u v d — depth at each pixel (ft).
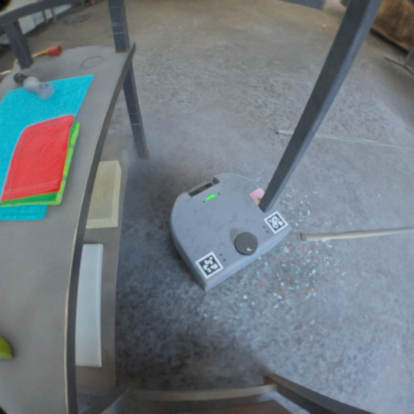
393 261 3.035
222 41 5.491
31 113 1.518
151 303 2.589
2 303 0.916
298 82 4.838
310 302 2.718
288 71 5.029
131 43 2.077
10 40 1.516
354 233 3.181
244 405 2.020
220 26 6.031
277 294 2.746
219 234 2.475
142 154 3.410
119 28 1.746
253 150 3.724
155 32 5.592
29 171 1.195
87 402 1.954
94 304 2.102
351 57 1.020
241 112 4.125
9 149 1.345
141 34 5.512
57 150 1.277
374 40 7.833
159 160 3.493
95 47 2.039
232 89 4.437
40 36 5.756
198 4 7.085
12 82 1.759
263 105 4.283
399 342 2.464
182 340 2.430
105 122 1.552
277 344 2.469
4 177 1.239
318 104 1.348
